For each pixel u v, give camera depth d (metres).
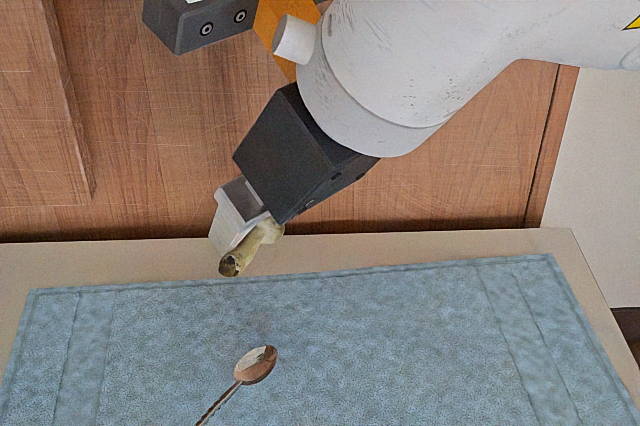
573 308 0.624
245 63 0.613
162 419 0.536
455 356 0.583
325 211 0.718
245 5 0.356
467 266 0.665
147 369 0.573
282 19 0.326
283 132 0.360
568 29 0.267
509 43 0.265
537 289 0.642
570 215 1.538
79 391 0.556
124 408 0.544
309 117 0.351
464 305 0.627
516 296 0.635
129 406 0.545
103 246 0.693
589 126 1.398
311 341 0.595
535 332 0.603
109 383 0.562
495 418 0.537
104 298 0.633
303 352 0.586
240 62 0.613
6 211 0.701
